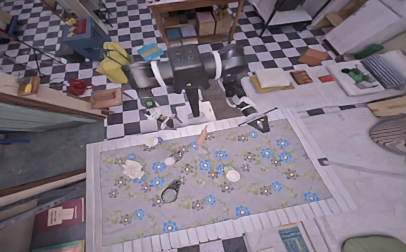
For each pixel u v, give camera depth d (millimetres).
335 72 1522
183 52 284
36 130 1416
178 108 1057
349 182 1158
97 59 1807
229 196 625
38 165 1376
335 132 1322
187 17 2163
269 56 1813
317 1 1785
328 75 1564
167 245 566
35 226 685
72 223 670
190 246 1100
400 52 1410
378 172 453
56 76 1799
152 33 2050
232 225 585
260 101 1471
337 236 1028
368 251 906
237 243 1097
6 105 806
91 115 1338
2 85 724
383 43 1562
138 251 562
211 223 589
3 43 2070
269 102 1464
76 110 1181
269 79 1312
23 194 689
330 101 1445
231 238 1111
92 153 719
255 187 635
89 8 1745
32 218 697
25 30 2168
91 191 651
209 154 692
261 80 1343
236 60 301
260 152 693
